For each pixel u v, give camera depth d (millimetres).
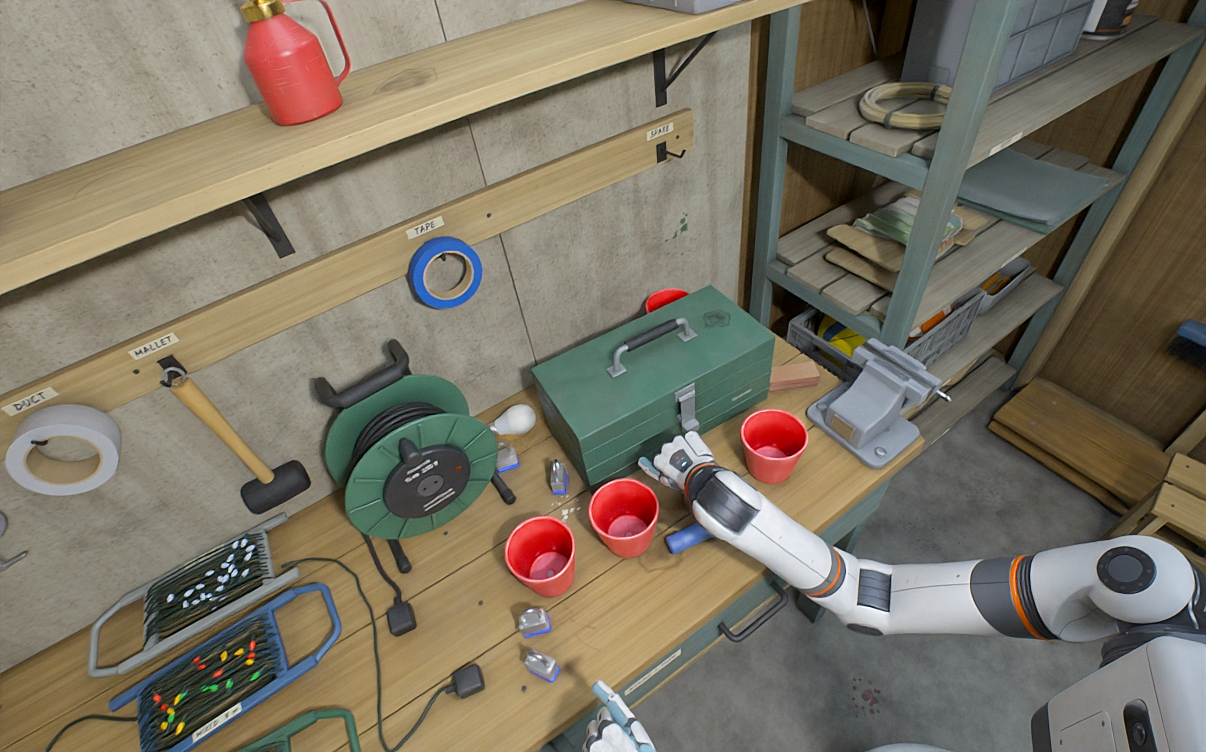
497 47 680
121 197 499
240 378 843
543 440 1094
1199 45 1203
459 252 861
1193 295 1503
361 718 769
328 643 817
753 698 1466
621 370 963
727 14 681
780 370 1103
